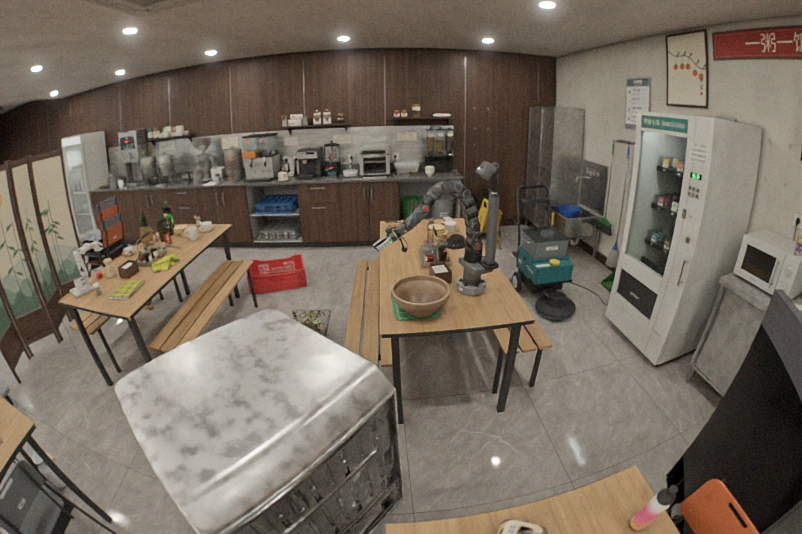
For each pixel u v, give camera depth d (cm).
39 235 170.1
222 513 41.8
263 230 419.7
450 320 152.9
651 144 213.3
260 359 92.0
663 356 178.4
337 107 436.6
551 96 460.9
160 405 63.8
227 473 50.1
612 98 328.9
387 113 445.4
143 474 94.0
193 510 38.3
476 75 444.1
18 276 132.6
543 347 171.2
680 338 176.6
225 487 47.1
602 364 200.8
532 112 450.4
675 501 81.0
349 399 82.3
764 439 44.5
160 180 391.9
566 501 58.8
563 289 311.5
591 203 385.0
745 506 32.7
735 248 164.2
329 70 423.3
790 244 113.9
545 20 263.6
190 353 88.5
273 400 76.0
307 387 82.7
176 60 341.2
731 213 155.8
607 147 347.5
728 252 163.7
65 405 109.1
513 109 460.5
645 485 55.8
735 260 167.2
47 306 157.9
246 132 430.5
